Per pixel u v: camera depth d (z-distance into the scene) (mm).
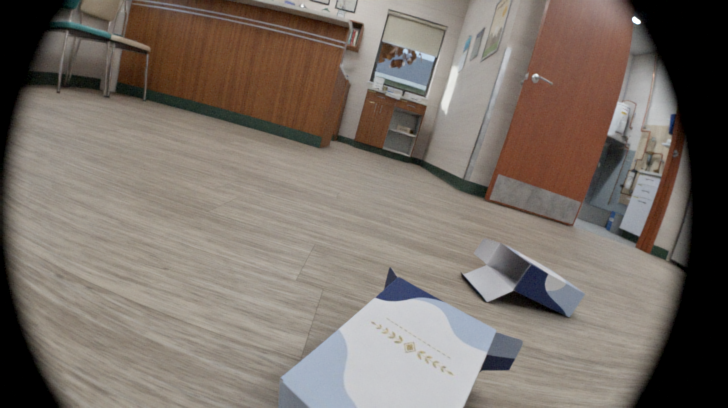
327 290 447
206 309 332
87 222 419
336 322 379
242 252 483
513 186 2400
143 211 515
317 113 2658
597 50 2161
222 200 690
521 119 2262
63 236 364
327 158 2122
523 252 1048
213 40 2591
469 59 3407
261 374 271
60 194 470
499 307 553
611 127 4120
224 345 290
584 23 2097
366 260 594
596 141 2363
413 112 4358
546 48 2132
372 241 711
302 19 2495
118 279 328
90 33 1785
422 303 297
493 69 2557
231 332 310
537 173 2391
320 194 1019
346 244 646
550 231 1823
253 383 258
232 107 2709
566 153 2367
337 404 191
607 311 686
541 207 2473
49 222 381
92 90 2364
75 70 2244
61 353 212
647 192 3150
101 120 1196
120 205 508
